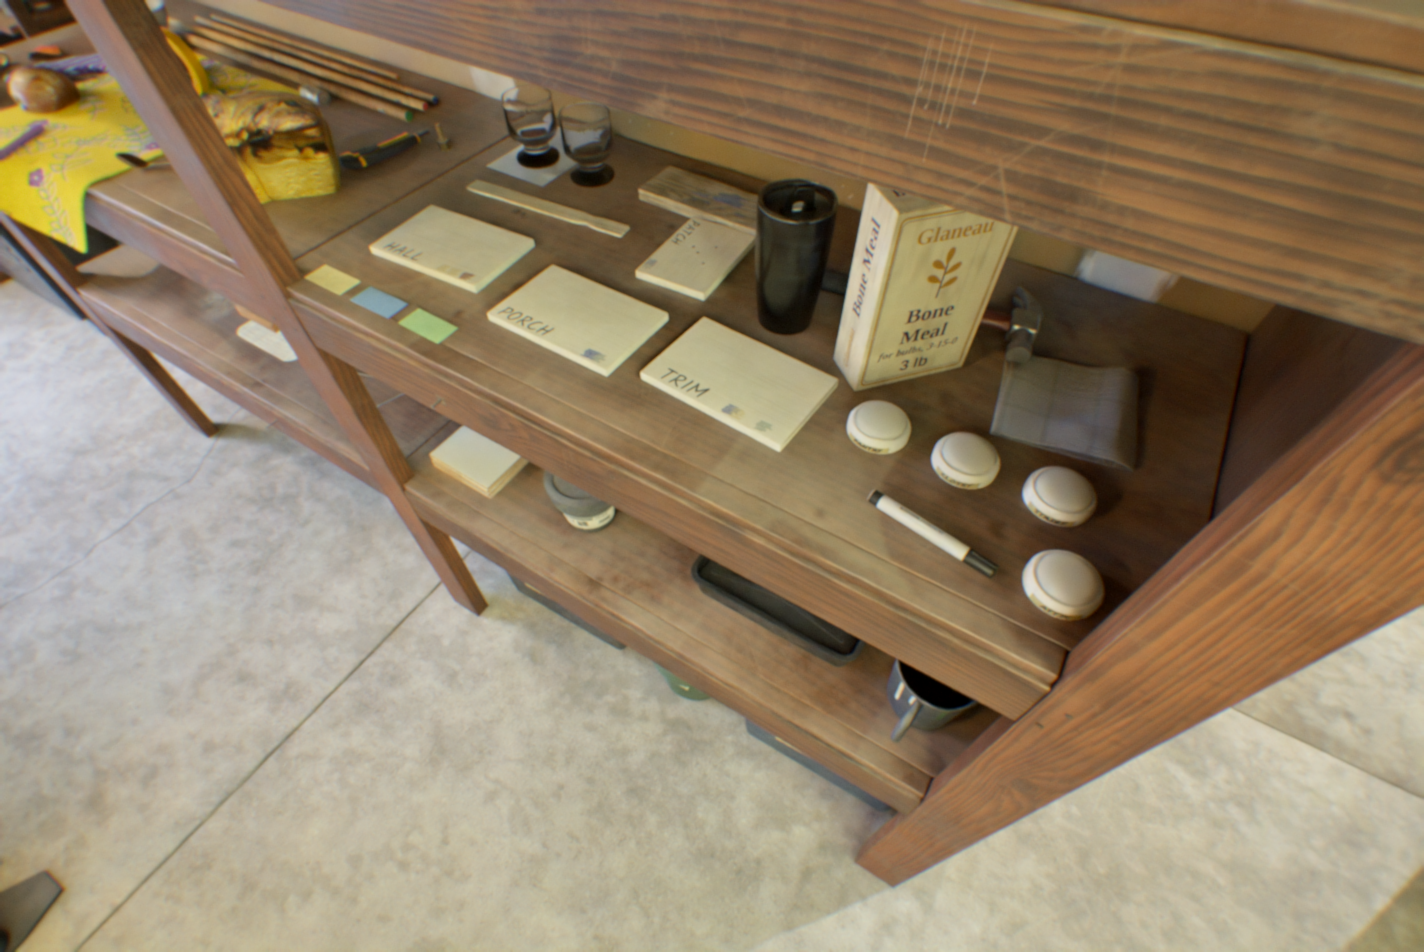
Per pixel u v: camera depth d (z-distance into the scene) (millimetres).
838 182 1047
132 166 1110
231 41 1434
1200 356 847
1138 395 804
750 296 918
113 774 1497
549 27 403
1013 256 979
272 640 1695
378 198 1073
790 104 356
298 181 1051
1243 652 445
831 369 829
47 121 1220
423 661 1663
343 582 1799
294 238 1002
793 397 782
